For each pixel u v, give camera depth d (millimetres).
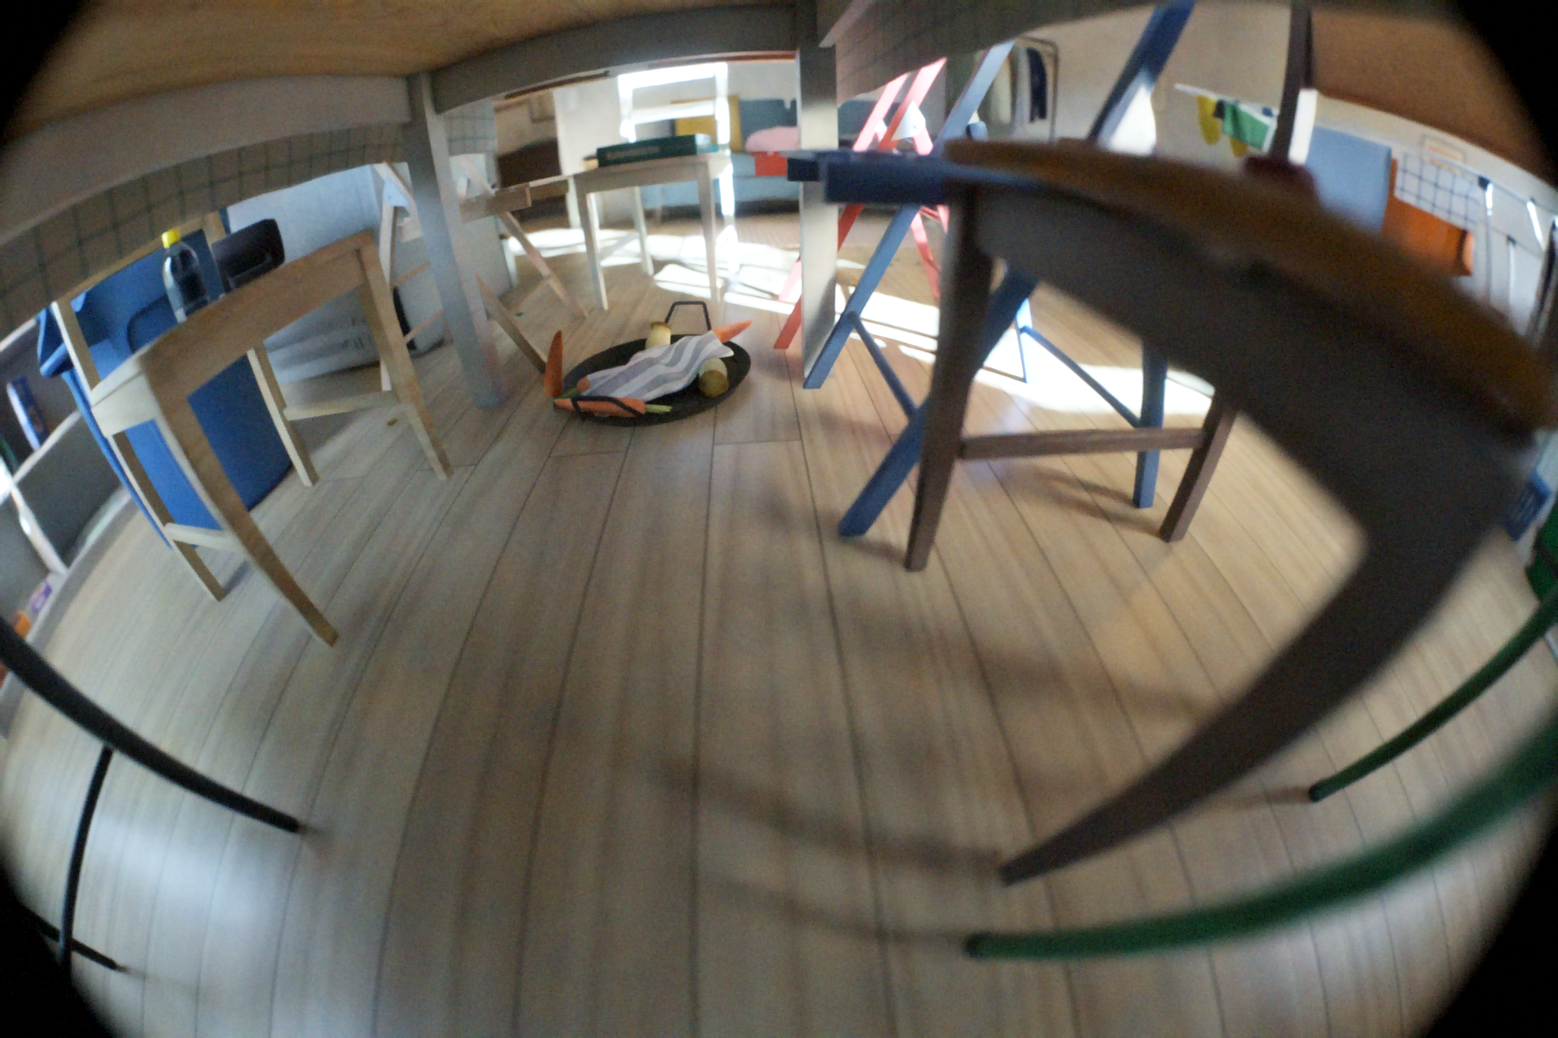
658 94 2757
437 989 210
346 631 505
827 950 272
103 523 594
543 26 498
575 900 300
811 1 525
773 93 2809
